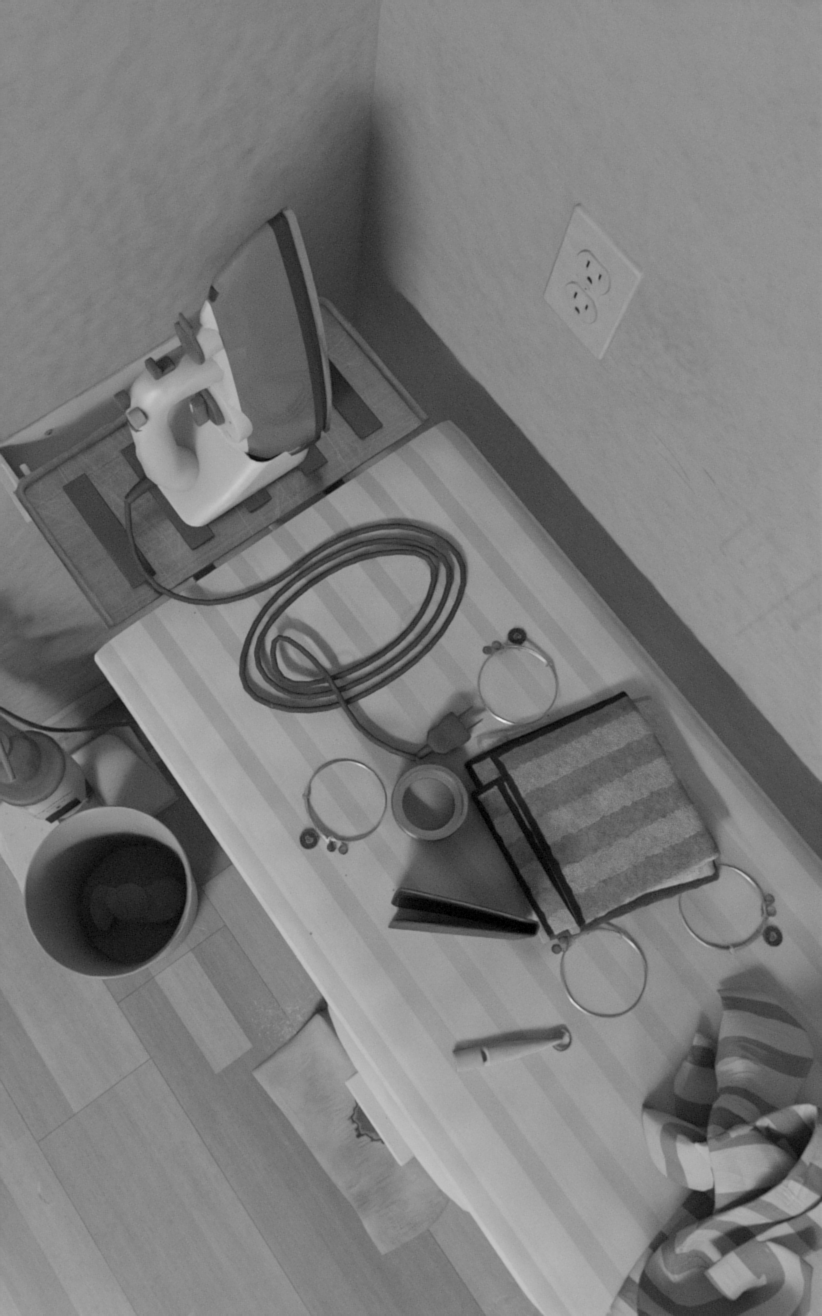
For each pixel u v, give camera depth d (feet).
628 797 2.983
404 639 3.181
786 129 1.988
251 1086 5.601
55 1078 5.616
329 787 3.071
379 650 3.178
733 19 1.948
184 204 3.024
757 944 2.951
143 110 2.641
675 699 3.152
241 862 3.048
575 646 3.184
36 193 2.651
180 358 2.772
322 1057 5.607
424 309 3.653
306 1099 5.574
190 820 5.975
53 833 5.007
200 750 3.111
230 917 5.832
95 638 5.314
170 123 2.733
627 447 3.072
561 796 2.982
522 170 2.737
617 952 2.946
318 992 5.725
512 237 2.950
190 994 5.725
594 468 3.300
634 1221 2.768
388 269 3.710
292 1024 5.682
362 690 3.147
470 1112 2.840
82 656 5.407
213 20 2.544
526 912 2.944
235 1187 5.473
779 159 2.040
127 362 3.497
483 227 3.045
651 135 2.285
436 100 2.882
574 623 3.204
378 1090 4.031
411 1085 2.868
